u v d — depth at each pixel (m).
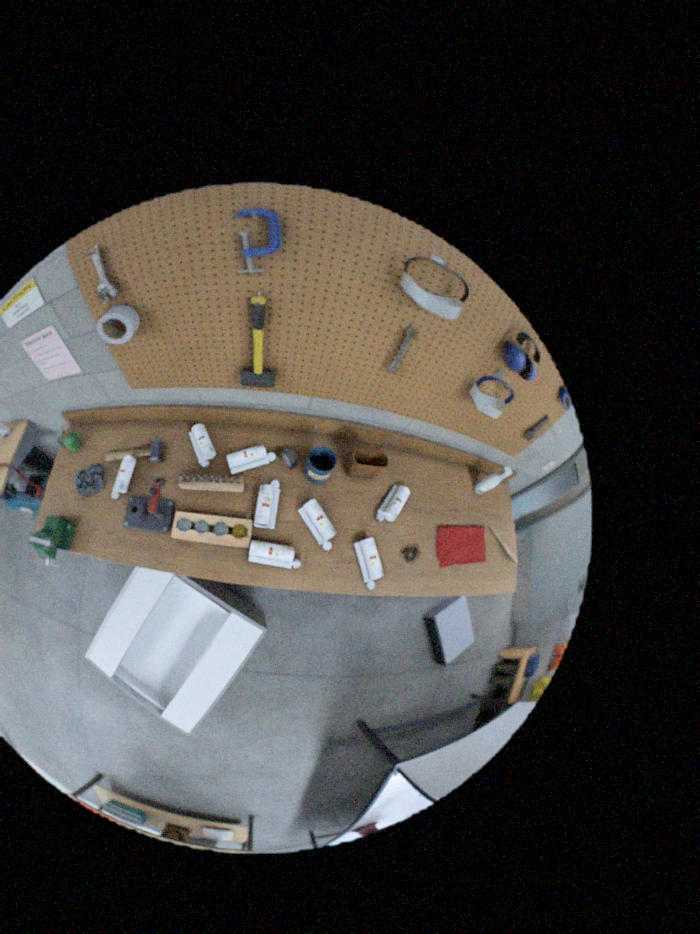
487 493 0.990
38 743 1.219
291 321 0.551
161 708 0.887
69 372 0.749
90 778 1.186
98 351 0.675
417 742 1.369
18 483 1.289
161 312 0.531
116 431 1.070
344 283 0.404
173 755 1.409
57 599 1.725
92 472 0.993
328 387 0.780
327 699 1.554
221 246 0.336
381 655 1.628
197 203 0.182
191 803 1.224
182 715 0.856
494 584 0.874
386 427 0.955
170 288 0.454
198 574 0.913
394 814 0.547
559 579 0.973
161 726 1.486
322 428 1.016
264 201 0.189
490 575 0.887
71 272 0.310
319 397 0.836
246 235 0.295
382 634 1.669
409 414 0.811
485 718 1.187
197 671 0.911
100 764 1.294
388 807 0.619
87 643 1.643
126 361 0.714
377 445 0.869
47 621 1.670
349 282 0.398
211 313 0.543
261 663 1.637
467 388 0.589
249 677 1.610
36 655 1.575
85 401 0.955
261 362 0.676
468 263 0.140
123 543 0.941
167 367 0.754
